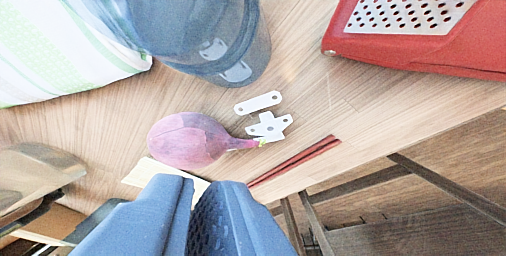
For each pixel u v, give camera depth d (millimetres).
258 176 210
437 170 1075
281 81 118
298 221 1877
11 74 112
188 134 93
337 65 108
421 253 254
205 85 124
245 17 93
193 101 135
